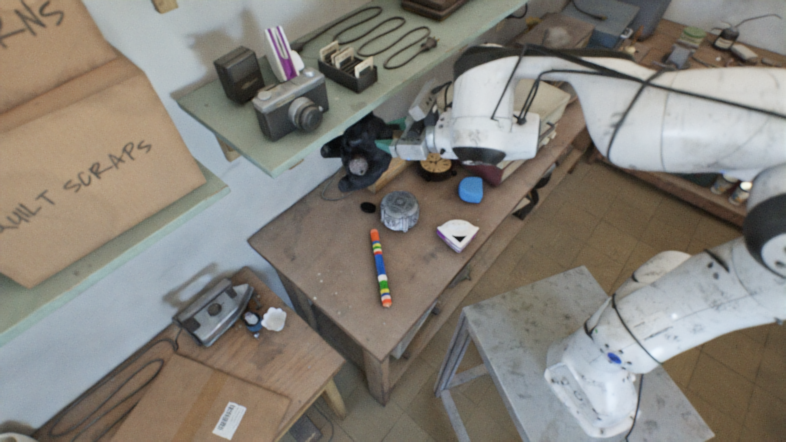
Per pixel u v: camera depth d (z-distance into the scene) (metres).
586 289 1.047
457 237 1.140
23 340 0.811
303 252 1.152
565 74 0.489
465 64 0.573
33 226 0.474
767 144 0.353
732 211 2.168
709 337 0.549
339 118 0.718
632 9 1.734
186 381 1.016
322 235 1.190
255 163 0.659
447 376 1.422
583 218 2.315
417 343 1.652
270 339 1.094
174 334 1.102
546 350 0.947
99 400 0.996
